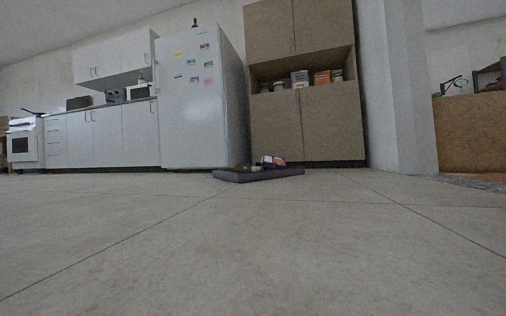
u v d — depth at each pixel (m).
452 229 0.246
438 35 2.611
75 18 2.168
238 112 1.513
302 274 0.166
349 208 0.354
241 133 1.549
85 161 1.727
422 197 0.414
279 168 0.872
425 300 0.132
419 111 0.820
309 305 0.132
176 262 0.193
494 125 0.813
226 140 1.218
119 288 0.157
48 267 0.193
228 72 1.354
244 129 1.644
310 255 0.196
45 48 2.711
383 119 0.958
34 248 0.238
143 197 0.533
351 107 1.181
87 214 0.382
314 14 1.255
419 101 0.820
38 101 2.839
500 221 0.266
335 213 0.329
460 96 0.849
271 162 0.919
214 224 0.298
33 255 0.219
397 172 0.859
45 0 1.913
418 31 0.824
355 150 1.172
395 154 0.865
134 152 1.543
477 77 2.480
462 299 0.132
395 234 0.238
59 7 2.006
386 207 0.352
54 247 0.238
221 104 1.203
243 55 1.813
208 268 0.180
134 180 0.988
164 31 2.118
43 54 2.819
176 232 0.271
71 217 0.366
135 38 1.851
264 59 1.360
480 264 0.170
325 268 0.173
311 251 0.204
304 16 1.275
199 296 0.145
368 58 1.088
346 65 1.359
